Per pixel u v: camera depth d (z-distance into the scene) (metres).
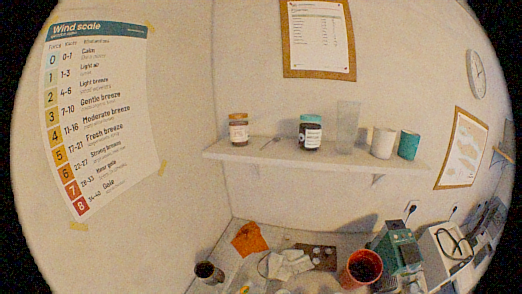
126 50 0.188
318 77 0.449
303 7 0.348
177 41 0.335
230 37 0.474
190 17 0.342
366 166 0.330
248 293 0.414
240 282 0.461
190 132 0.485
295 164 0.388
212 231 0.640
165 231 0.364
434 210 0.435
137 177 0.285
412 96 0.347
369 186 0.543
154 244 0.310
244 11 0.412
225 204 0.770
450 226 0.298
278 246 0.653
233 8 0.414
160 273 0.298
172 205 0.408
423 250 0.369
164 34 0.278
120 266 0.172
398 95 0.373
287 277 0.476
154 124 0.332
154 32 0.243
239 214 0.836
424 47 0.230
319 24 0.365
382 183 0.517
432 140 0.359
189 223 0.484
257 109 0.566
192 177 0.510
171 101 0.380
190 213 0.494
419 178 0.437
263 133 0.598
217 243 0.668
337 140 0.520
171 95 0.376
